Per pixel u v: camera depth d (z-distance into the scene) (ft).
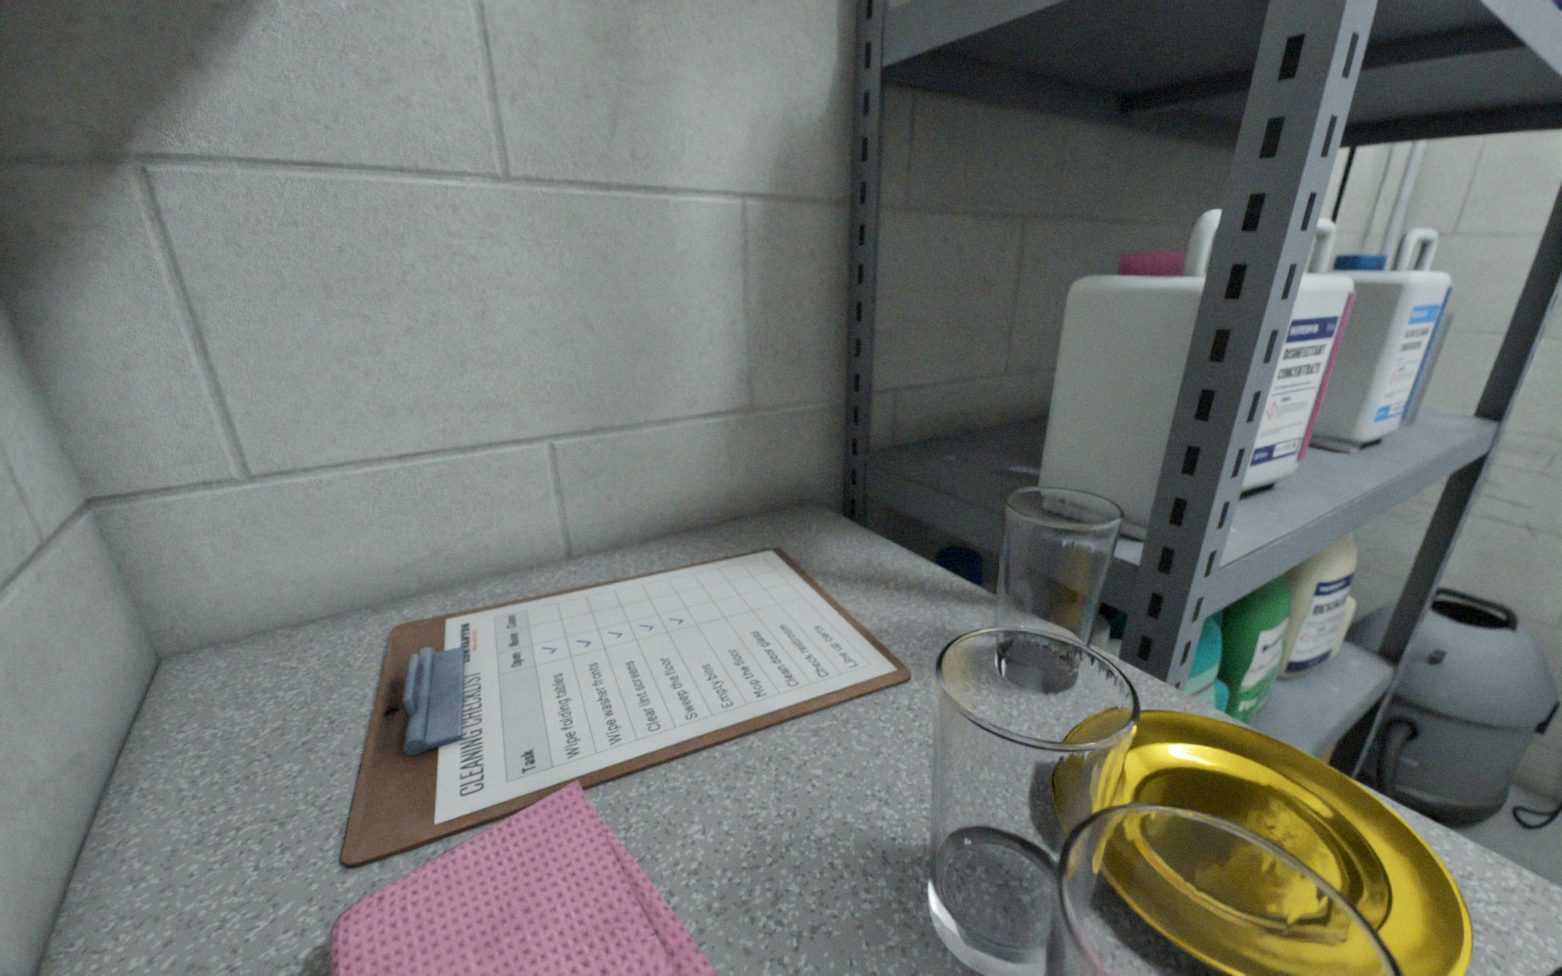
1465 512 3.114
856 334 2.236
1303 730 3.015
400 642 1.496
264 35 1.250
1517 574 4.682
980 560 2.505
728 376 2.067
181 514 1.410
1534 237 4.255
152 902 0.900
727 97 1.790
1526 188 4.234
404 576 1.708
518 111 1.526
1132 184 2.935
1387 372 2.327
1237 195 1.217
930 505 2.120
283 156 1.322
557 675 1.371
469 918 0.776
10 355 1.144
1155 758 1.129
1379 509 2.199
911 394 2.564
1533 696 4.081
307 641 1.519
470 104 1.470
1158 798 1.054
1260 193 1.186
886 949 0.845
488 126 1.502
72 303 1.217
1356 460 2.390
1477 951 0.843
